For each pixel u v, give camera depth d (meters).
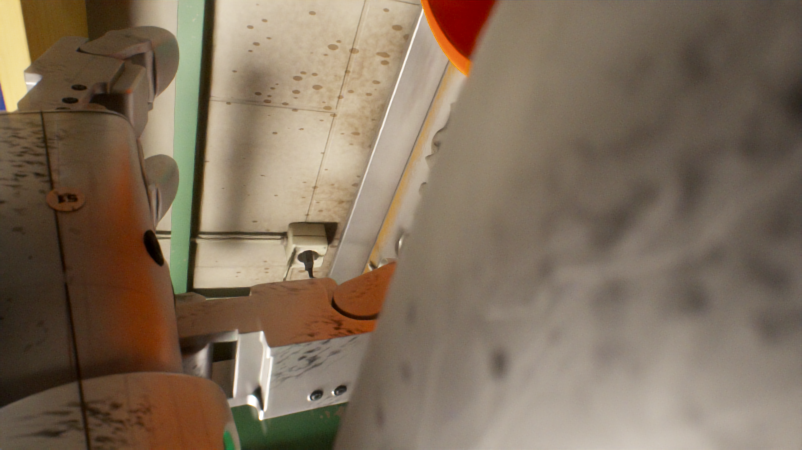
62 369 0.095
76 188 0.115
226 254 1.065
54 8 0.478
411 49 0.801
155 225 0.233
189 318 0.128
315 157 0.941
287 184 0.971
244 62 0.777
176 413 0.090
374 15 0.775
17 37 0.389
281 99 0.838
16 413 0.083
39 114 0.130
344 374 0.142
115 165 0.124
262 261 1.108
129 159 0.129
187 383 0.097
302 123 0.881
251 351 0.132
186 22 0.660
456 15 0.242
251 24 0.739
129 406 0.087
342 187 1.011
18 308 0.098
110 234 0.112
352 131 0.920
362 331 0.136
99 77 0.159
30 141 0.121
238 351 0.130
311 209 1.033
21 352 0.095
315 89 0.840
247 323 0.130
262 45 0.765
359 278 0.153
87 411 0.084
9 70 0.405
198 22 0.664
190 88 0.726
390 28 0.796
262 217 1.016
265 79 0.806
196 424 0.090
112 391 0.088
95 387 0.088
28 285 0.100
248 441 1.109
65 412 0.084
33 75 0.153
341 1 0.747
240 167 0.915
